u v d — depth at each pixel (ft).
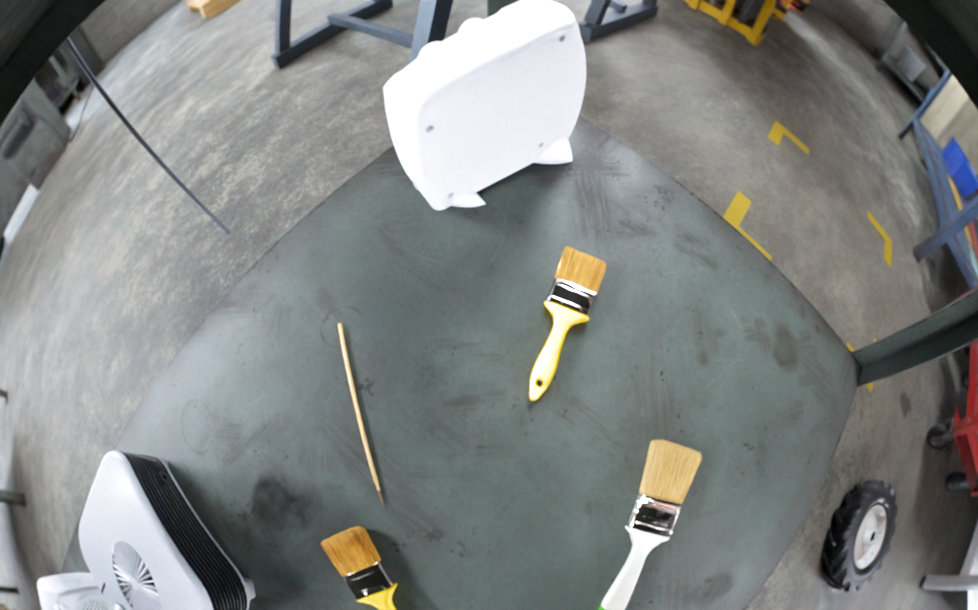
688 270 1.367
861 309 1.961
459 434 1.160
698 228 1.440
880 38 4.373
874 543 1.197
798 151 2.536
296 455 1.121
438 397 1.202
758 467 1.085
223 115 2.710
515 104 1.135
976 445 0.806
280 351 1.253
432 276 1.355
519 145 1.351
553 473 1.115
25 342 1.823
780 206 2.265
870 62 4.665
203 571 0.736
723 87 2.802
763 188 2.320
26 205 2.941
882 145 2.886
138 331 1.910
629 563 0.965
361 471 1.112
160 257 2.129
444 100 0.957
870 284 2.043
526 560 1.012
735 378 1.210
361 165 2.335
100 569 0.572
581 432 1.160
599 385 1.214
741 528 1.007
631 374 1.225
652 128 2.484
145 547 0.669
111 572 0.585
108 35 4.692
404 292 1.333
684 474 1.055
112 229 2.286
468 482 1.106
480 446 1.147
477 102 1.036
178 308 1.973
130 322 1.935
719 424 1.153
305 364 1.237
